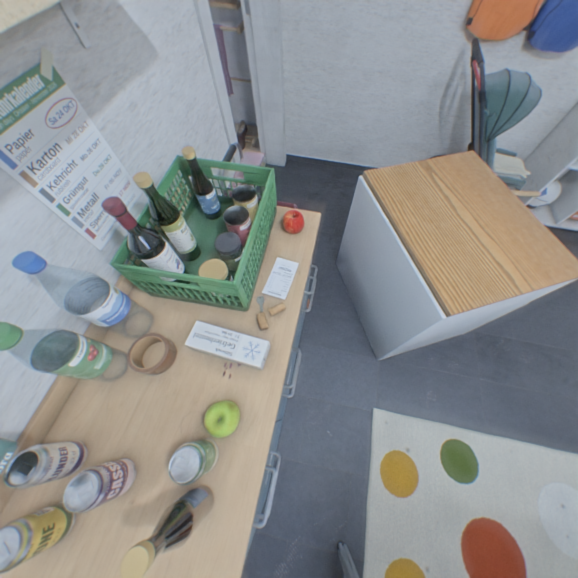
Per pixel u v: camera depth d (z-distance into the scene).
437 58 1.552
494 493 1.240
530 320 1.679
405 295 1.037
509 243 0.976
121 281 0.671
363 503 1.212
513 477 1.272
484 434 1.354
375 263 1.227
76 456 0.499
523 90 1.284
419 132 1.944
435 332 1.123
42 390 0.538
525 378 1.504
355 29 1.512
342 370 1.497
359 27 1.501
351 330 1.614
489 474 1.275
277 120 1.971
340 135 2.086
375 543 1.141
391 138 2.025
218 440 0.551
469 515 1.198
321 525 1.171
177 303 0.699
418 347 1.554
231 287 0.556
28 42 0.408
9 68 0.392
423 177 1.141
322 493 1.226
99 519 0.486
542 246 0.973
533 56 1.462
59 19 0.443
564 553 1.145
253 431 0.561
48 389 0.544
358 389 1.450
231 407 0.533
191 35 0.783
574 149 1.553
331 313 1.665
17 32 0.393
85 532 0.477
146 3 0.607
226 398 0.590
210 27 0.848
